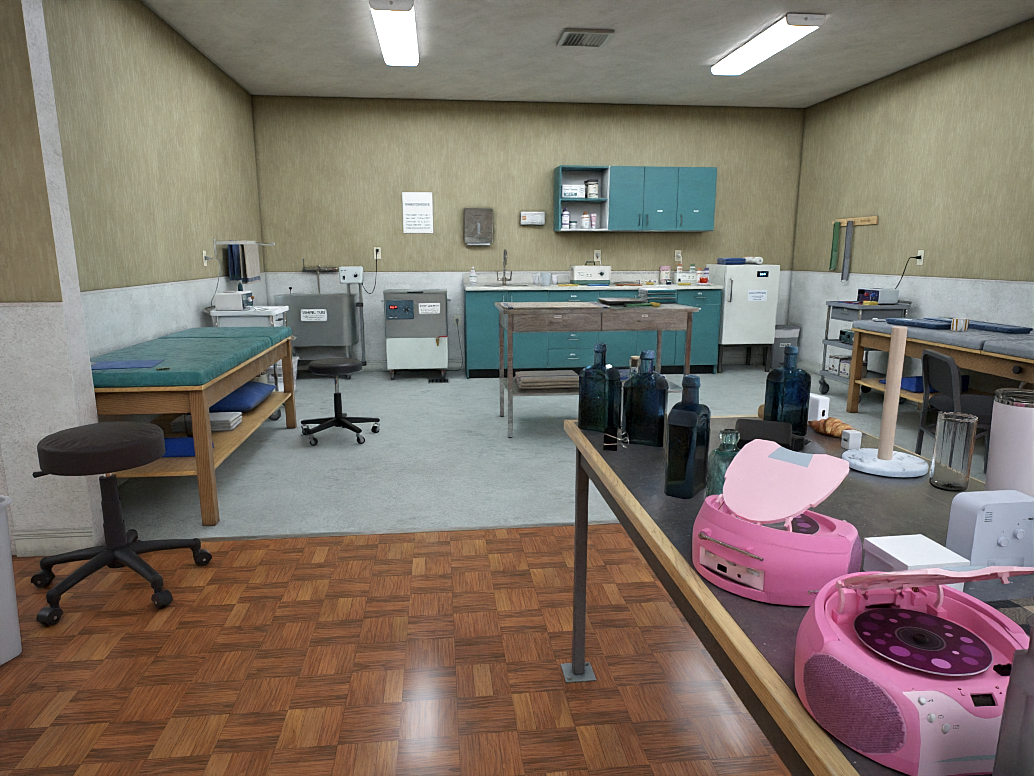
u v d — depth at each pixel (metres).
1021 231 4.521
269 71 5.674
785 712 0.687
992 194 4.750
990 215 4.771
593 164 6.998
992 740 0.590
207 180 5.211
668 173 6.777
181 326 4.594
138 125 4.018
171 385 2.919
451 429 4.795
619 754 1.682
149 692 1.921
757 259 6.955
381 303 7.045
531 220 6.972
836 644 0.654
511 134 6.849
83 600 2.431
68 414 2.697
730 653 0.816
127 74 3.890
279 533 3.013
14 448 2.701
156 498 3.445
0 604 2.022
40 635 2.208
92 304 3.419
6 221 2.537
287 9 4.235
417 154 6.790
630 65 5.500
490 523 3.123
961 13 4.314
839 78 5.913
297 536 2.975
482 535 2.990
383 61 5.381
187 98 4.829
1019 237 4.538
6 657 2.057
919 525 1.150
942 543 1.079
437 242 6.988
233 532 3.024
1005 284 4.649
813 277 7.023
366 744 1.717
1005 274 4.657
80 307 2.746
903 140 5.638
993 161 4.734
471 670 2.021
